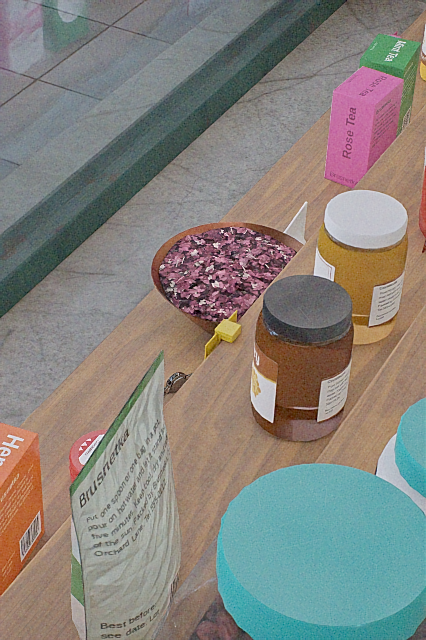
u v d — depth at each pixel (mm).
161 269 1520
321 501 535
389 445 755
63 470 1348
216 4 3263
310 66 2093
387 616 492
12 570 1227
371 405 907
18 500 1197
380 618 491
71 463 1315
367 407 906
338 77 2069
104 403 1426
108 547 864
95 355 1485
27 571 1016
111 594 894
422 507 718
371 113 1681
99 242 1715
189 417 1153
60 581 1010
